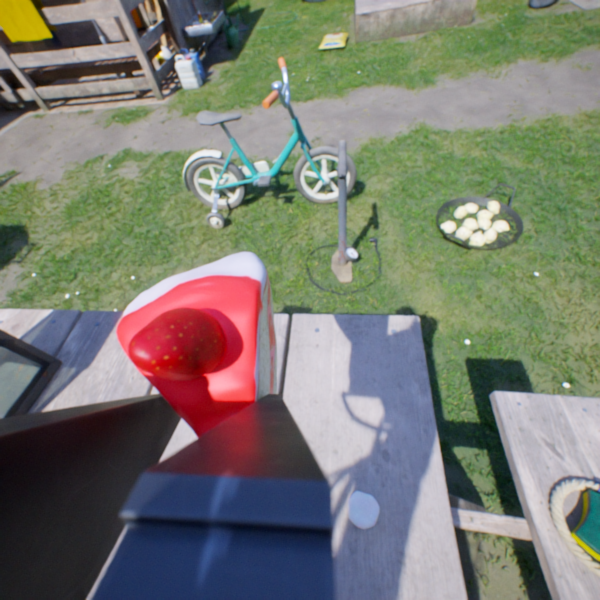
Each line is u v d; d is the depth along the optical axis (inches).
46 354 18.01
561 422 23.61
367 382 15.70
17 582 2.49
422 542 11.74
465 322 48.49
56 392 17.92
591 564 18.75
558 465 22.09
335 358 16.74
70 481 2.94
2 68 126.83
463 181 69.25
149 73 120.17
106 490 3.40
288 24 168.45
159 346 3.01
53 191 92.77
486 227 58.30
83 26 189.37
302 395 15.78
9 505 2.41
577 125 75.37
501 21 122.63
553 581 19.06
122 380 17.78
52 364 18.41
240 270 5.01
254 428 2.53
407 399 14.92
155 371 3.06
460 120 84.92
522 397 24.98
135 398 4.32
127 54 116.72
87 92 129.54
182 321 3.46
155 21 217.82
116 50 116.17
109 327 20.30
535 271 51.87
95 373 18.32
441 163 73.92
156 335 3.09
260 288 4.70
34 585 2.63
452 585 11.00
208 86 129.70
